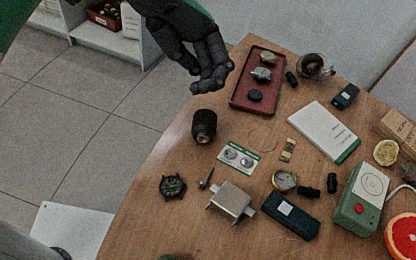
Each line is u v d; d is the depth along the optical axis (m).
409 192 0.643
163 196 0.323
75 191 0.748
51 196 0.672
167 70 1.153
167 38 0.235
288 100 0.521
